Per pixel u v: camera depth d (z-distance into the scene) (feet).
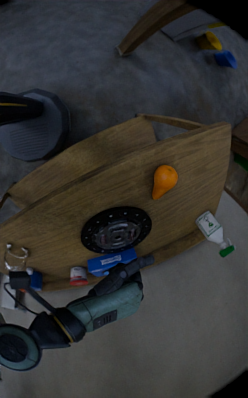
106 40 1.355
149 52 1.576
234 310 0.688
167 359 0.717
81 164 3.221
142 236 1.652
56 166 3.149
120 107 2.850
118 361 0.985
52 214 1.252
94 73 2.123
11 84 1.843
